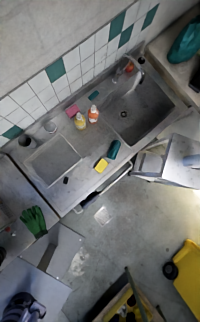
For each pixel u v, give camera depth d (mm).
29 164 946
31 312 565
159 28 1017
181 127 1404
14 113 688
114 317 1529
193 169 1004
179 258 1774
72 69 716
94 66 829
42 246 1730
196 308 1324
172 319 1795
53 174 948
